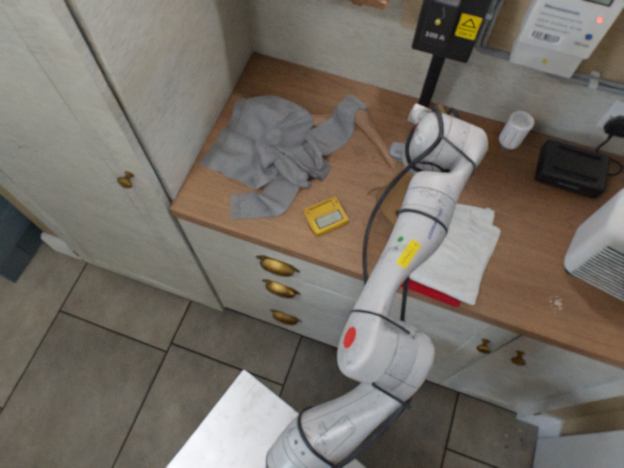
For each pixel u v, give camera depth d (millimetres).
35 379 1878
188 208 1158
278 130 1210
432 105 1275
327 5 1131
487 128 1247
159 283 1944
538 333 1040
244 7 1206
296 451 694
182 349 1922
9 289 2020
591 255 981
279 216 1149
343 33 1186
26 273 2047
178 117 1059
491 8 937
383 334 619
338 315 1450
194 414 1827
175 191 1162
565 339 1034
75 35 708
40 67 802
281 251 1142
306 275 1239
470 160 701
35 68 810
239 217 1146
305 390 1860
